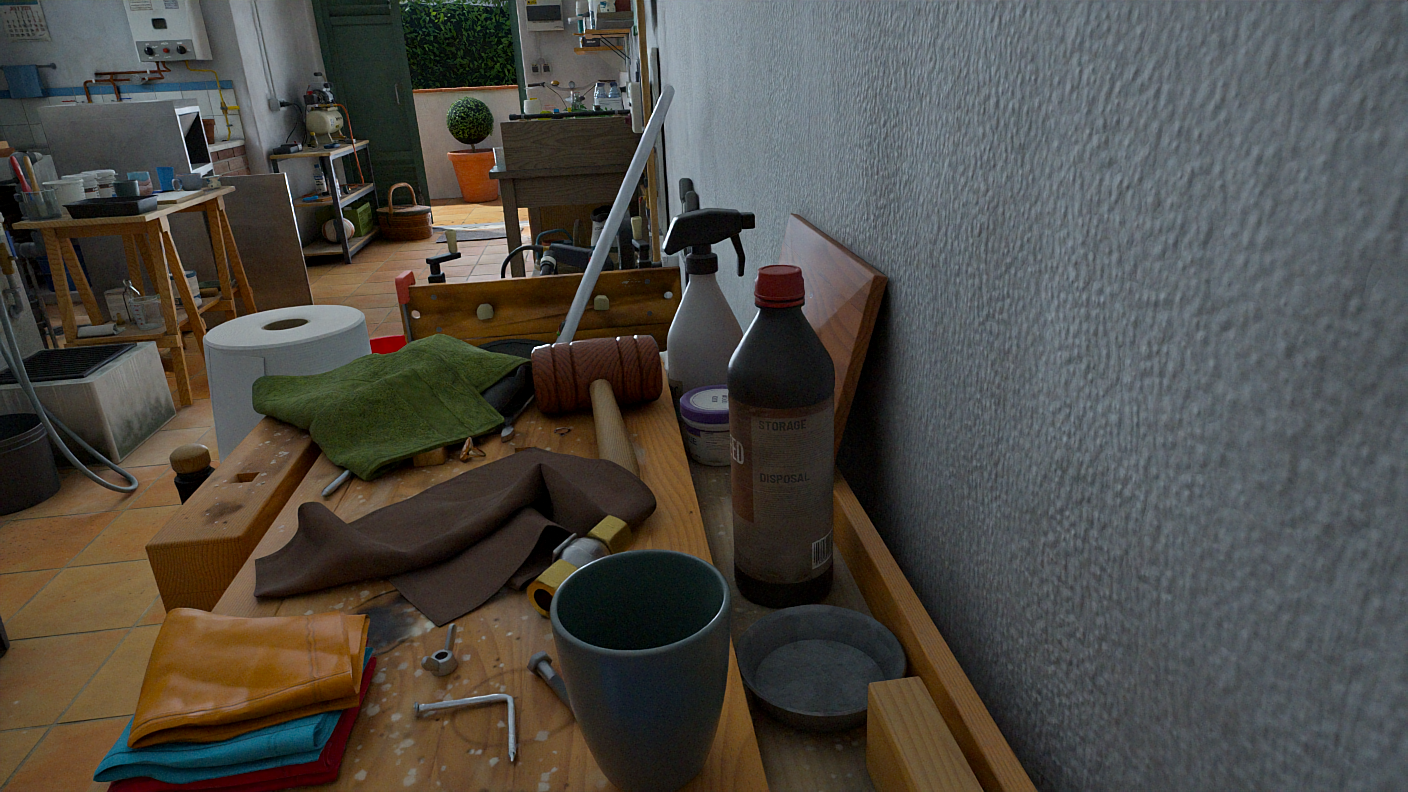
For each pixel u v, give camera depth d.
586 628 0.425
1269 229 0.276
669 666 0.362
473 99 8.101
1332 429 0.260
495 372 0.873
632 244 2.083
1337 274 0.251
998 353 0.489
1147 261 0.341
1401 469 0.239
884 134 0.641
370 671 0.499
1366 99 0.238
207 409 3.346
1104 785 0.412
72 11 5.041
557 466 0.751
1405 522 0.240
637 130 2.798
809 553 0.614
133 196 3.257
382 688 0.496
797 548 0.609
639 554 0.432
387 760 0.444
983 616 0.540
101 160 4.023
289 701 0.440
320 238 6.243
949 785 0.397
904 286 0.630
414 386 0.814
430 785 0.427
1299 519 0.276
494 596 0.579
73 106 3.922
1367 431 0.248
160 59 5.000
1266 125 0.275
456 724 0.467
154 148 4.074
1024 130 0.432
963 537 0.561
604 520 0.604
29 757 1.639
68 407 2.799
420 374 0.825
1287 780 0.289
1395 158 0.230
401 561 0.599
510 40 8.978
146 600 2.122
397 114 6.737
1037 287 0.437
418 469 0.769
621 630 0.441
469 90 8.351
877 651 0.564
